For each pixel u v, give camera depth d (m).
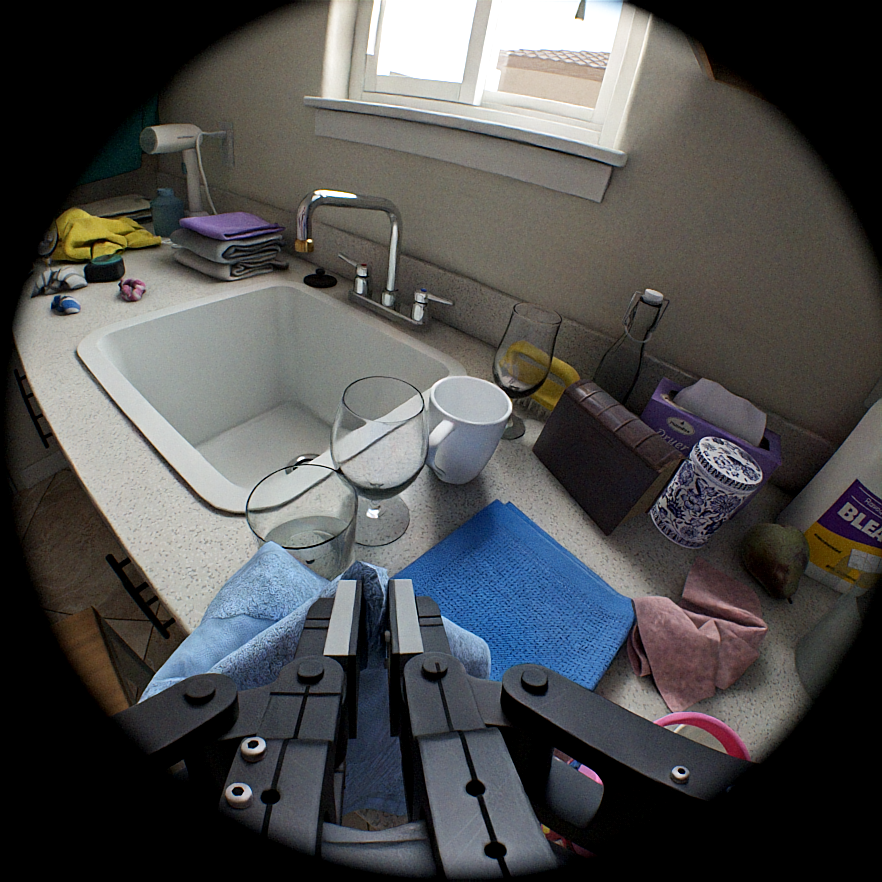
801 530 0.430
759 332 0.510
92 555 1.143
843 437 0.495
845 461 0.393
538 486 0.478
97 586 1.073
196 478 0.388
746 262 0.483
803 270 0.447
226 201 1.022
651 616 0.323
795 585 0.377
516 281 0.686
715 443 0.417
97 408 0.442
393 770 0.212
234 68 0.815
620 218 0.550
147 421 0.435
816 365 0.483
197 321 0.682
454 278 0.731
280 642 0.131
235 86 0.840
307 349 0.854
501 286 0.707
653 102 0.457
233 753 0.057
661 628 0.318
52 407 0.426
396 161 0.708
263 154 0.891
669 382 0.529
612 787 0.053
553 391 0.589
